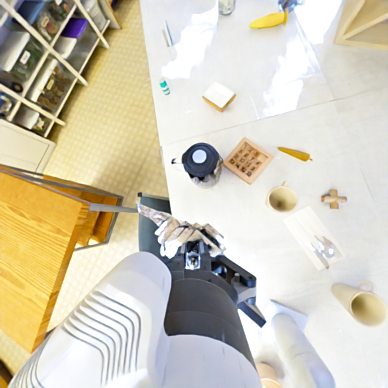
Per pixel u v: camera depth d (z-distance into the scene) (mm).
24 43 1348
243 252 610
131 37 1942
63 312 1546
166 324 81
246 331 565
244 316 574
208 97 692
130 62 1875
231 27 783
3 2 1146
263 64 714
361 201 551
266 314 546
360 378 475
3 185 612
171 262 196
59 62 1866
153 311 53
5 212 586
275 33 726
